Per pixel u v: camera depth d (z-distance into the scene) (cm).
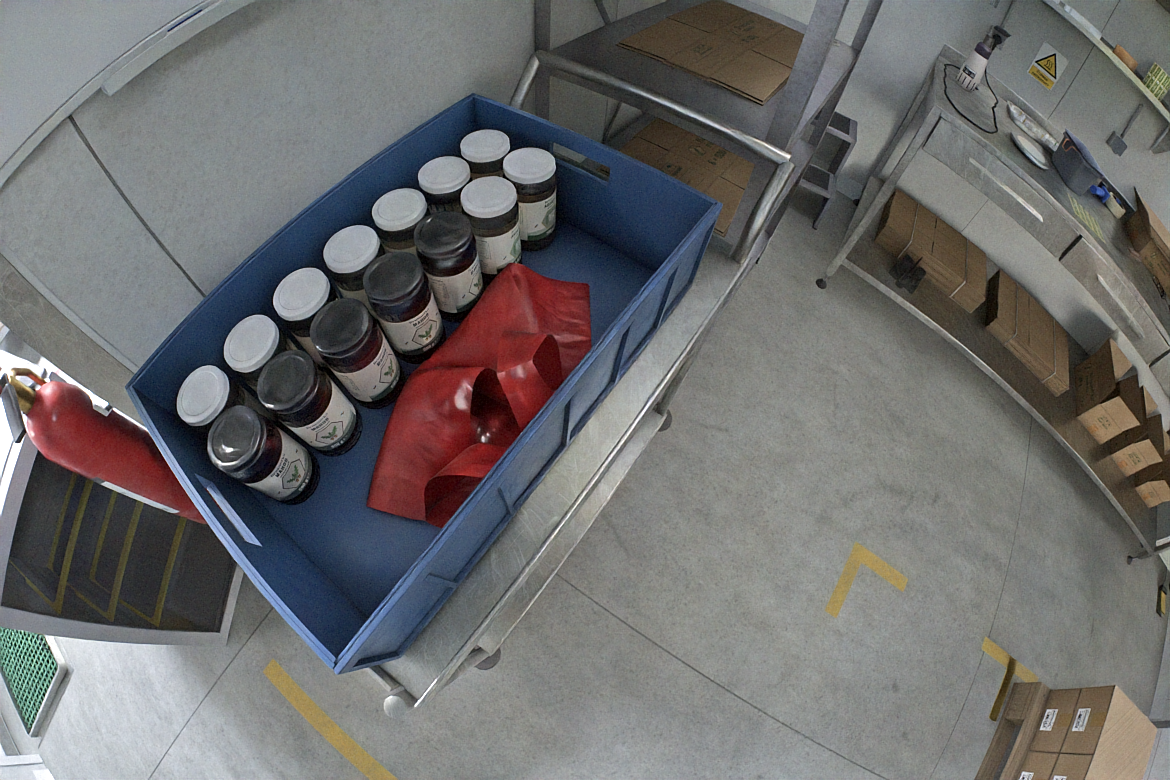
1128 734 51.7
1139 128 67.1
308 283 46.4
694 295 65.6
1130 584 114.6
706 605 121.4
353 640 30.4
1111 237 81.9
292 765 95.2
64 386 38.9
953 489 137.1
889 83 144.3
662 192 53.7
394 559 47.9
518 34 67.9
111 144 28.4
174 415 45.2
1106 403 114.1
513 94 71.4
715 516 132.3
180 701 97.6
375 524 49.4
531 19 67.5
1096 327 136.8
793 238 182.4
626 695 110.7
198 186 41.0
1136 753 46.8
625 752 103.9
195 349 44.1
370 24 45.9
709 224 50.3
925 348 162.5
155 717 93.2
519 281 59.3
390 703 40.1
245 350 42.7
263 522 44.1
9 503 41.1
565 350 59.3
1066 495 135.9
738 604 121.5
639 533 129.7
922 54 124.4
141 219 36.8
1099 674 98.7
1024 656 108.7
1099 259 79.6
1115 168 87.8
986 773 89.5
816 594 122.6
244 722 98.6
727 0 97.7
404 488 49.6
